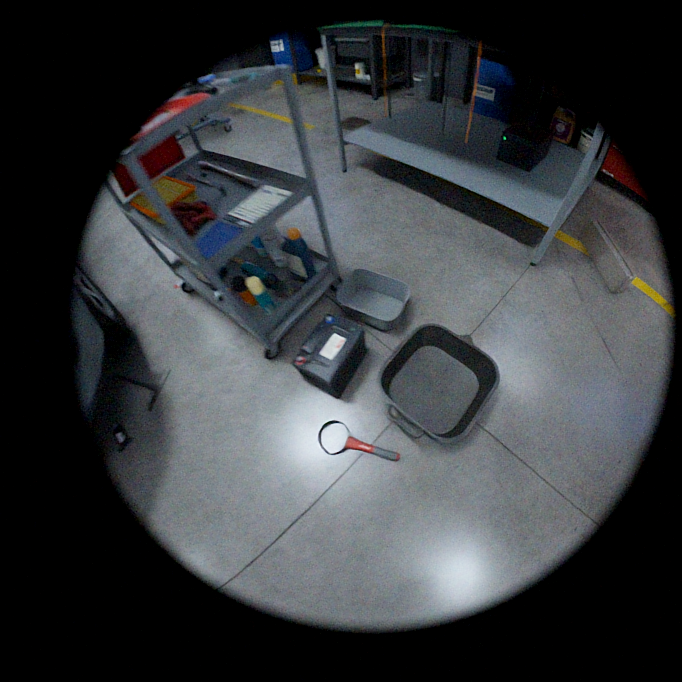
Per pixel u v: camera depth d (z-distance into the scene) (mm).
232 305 787
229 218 825
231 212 842
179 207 808
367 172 1860
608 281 1213
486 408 972
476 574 703
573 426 908
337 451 929
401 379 1048
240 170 997
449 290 1265
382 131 1725
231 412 1023
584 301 1186
